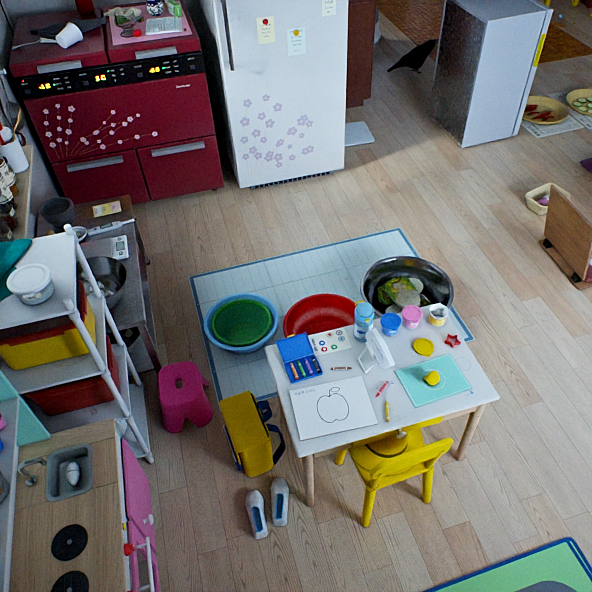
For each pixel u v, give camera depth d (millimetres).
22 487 1653
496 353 2591
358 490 2154
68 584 1463
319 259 3051
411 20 5303
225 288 2914
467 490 2145
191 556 2000
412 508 2102
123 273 2235
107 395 1980
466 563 1964
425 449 1698
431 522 2065
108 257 2255
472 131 3683
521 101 3660
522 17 3201
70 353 1773
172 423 2306
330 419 1801
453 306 2798
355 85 4048
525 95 3627
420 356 1977
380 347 1890
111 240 2472
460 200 3389
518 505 2101
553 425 2329
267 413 2292
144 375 2548
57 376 1745
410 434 1980
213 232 3231
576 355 2574
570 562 1954
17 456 1718
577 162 3639
